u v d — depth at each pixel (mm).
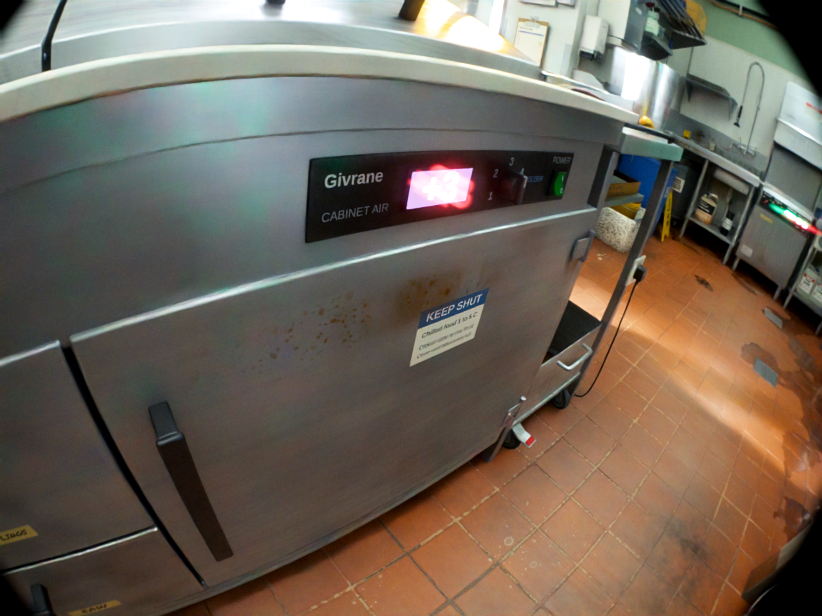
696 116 3204
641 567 823
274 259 332
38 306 215
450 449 800
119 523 352
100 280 242
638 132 727
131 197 230
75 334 245
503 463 1113
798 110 1864
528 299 651
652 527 930
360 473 617
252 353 361
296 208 319
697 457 1153
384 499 741
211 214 276
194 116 225
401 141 345
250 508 489
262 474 465
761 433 1253
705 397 1431
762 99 2500
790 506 915
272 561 646
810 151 1894
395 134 338
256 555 573
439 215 422
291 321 371
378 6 480
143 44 275
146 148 216
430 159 373
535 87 355
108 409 287
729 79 2726
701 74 2967
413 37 442
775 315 2304
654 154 722
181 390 329
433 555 863
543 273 638
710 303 2205
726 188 3180
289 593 736
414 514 954
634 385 1454
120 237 239
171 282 282
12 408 221
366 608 736
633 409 1341
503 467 1101
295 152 292
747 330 2001
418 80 278
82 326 247
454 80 296
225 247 298
